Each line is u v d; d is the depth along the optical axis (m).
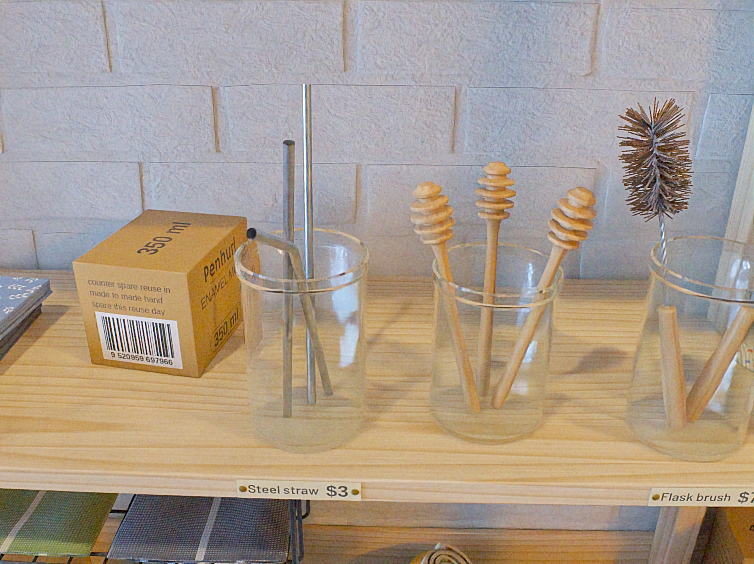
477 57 0.642
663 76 0.644
